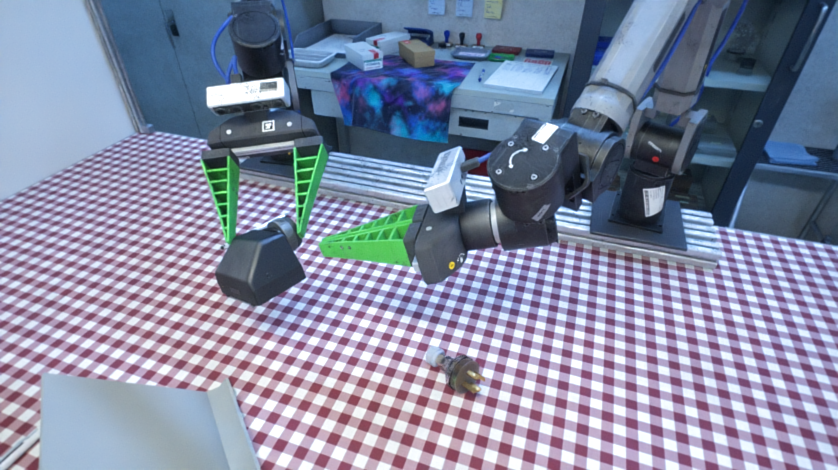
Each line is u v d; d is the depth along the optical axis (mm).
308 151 577
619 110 438
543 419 511
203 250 754
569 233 761
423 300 659
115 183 927
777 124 1814
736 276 696
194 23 1932
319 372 563
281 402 530
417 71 1740
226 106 538
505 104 1573
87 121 1004
